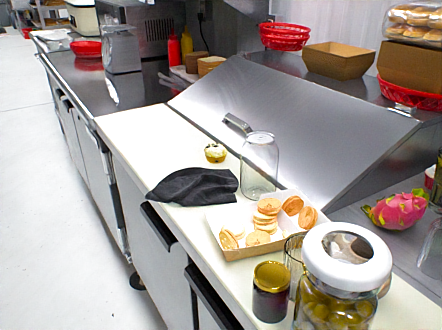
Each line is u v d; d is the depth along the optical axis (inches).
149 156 40.85
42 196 97.49
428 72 33.65
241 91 48.70
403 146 33.51
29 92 174.36
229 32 75.56
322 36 54.67
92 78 68.59
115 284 70.76
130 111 52.96
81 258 77.05
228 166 38.63
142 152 41.72
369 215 30.97
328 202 31.24
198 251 27.71
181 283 39.59
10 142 126.74
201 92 52.75
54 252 78.76
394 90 40.88
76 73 71.77
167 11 77.97
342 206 32.60
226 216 29.82
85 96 59.65
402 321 22.02
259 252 26.54
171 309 47.72
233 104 47.31
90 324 63.09
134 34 70.22
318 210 28.82
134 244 58.06
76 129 74.60
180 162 39.54
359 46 49.53
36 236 83.41
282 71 48.64
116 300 67.44
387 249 16.96
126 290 69.43
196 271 31.22
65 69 74.52
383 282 16.01
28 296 68.56
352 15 49.03
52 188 100.82
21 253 78.65
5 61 228.76
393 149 32.90
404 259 27.16
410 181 36.44
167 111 52.73
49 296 68.48
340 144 35.20
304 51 47.07
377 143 33.48
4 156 117.75
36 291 69.56
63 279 72.07
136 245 56.77
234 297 23.95
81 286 70.45
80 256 77.57
